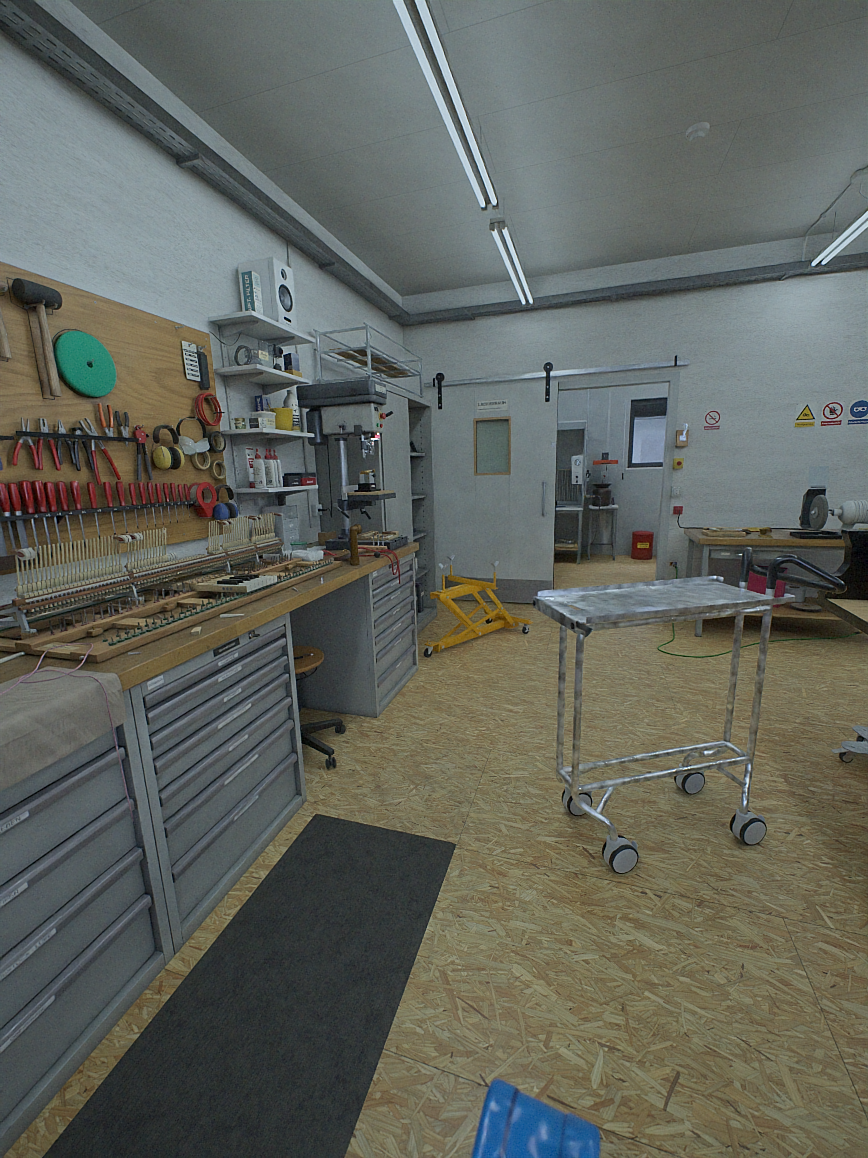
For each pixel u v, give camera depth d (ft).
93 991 3.988
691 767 5.871
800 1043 3.832
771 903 5.051
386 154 8.715
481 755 7.823
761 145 8.782
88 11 5.896
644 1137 3.324
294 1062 3.793
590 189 10.012
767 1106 3.464
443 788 7.039
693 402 13.920
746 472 13.878
